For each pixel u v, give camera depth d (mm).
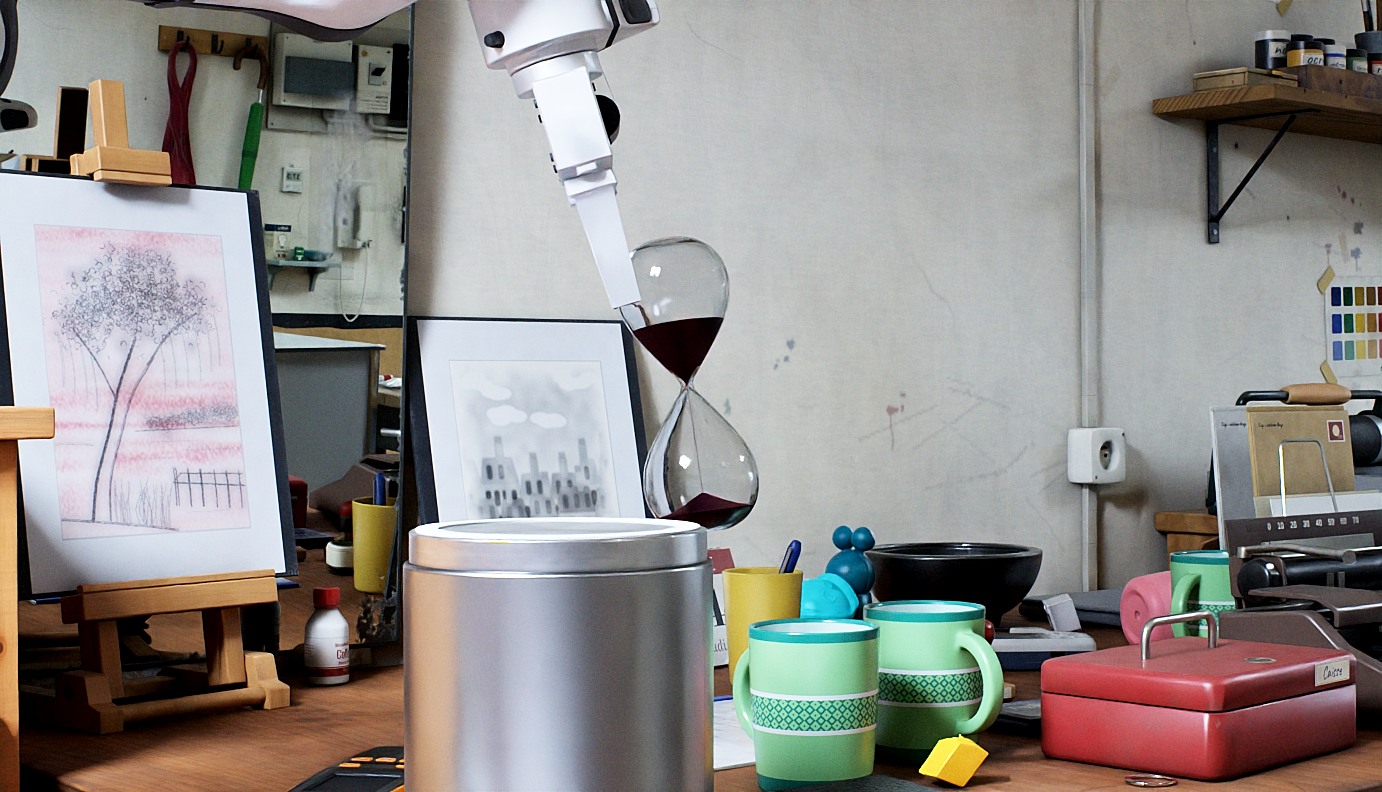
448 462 2030
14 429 1367
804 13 2381
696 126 2278
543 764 1047
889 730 1475
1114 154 2729
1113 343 2725
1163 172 2795
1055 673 1478
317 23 1361
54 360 1664
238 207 1833
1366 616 1671
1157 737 1416
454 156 2080
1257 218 2929
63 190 1697
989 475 2572
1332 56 2804
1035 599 2386
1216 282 2867
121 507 1689
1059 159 2660
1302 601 1786
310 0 1339
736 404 2312
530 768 1048
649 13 1420
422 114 2056
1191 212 2833
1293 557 1796
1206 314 2852
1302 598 1676
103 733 1608
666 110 2252
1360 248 3094
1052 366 2648
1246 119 2802
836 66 2412
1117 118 2734
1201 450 2843
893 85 2471
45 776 1443
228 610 1747
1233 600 1911
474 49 2096
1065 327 2664
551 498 2098
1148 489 2769
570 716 1048
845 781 1250
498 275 2112
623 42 2216
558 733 1048
